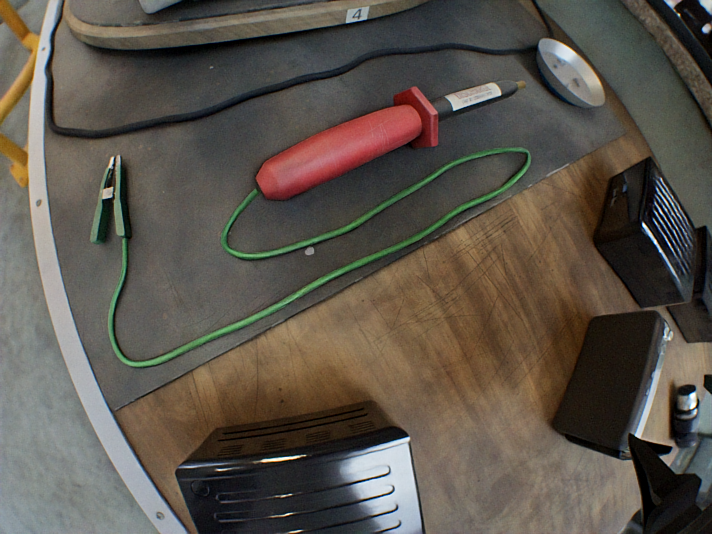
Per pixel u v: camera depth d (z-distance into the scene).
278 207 0.210
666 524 0.055
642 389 0.143
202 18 0.184
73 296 0.180
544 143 0.253
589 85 0.271
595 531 0.201
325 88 0.230
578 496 0.206
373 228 0.215
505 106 0.253
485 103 0.217
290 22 0.202
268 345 0.199
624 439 0.137
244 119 0.217
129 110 0.208
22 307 0.927
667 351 0.246
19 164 0.947
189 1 0.183
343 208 0.215
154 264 0.193
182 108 0.213
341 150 0.184
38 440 0.840
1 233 0.948
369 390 0.202
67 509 0.800
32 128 0.192
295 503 0.123
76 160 0.195
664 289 0.201
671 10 0.148
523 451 0.207
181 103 0.214
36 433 0.845
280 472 0.125
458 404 0.207
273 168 0.178
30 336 0.916
